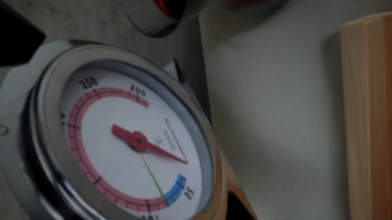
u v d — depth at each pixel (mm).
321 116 201
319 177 219
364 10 160
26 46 74
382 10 153
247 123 260
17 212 288
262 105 239
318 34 184
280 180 251
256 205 288
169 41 350
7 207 282
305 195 235
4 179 275
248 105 251
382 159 158
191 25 364
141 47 331
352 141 153
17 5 254
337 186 210
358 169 156
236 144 281
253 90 241
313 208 233
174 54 358
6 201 280
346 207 210
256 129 253
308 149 218
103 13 298
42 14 266
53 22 273
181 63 367
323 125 202
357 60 138
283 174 246
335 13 172
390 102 149
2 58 72
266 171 261
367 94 140
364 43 134
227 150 295
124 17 312
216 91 278
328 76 188
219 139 299
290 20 195
